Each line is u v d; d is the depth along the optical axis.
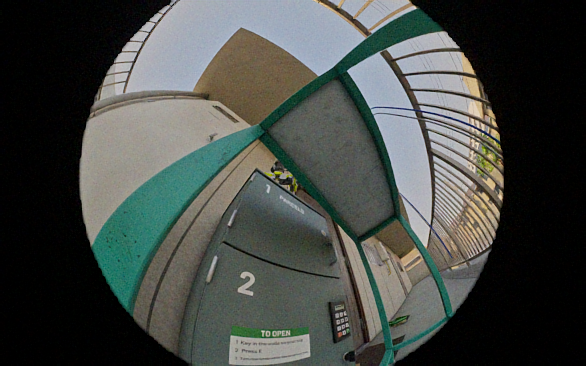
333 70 0.231
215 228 0.546
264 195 0.404
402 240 4.156
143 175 0.197
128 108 0.169
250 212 0.309
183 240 0.375
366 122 0.309
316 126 0.330
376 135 0.311
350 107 0.300
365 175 0.408
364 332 0.392
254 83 1.539
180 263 0.296
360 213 0.503
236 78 1.469
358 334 0.378
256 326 0.104
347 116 0.314
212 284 0.126
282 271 0.237
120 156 0.129
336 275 0.334
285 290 0.200
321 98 0.292
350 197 0.455
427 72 0.199
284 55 1.325
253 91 1.602
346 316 0.192
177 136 0.396
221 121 0.818
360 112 0.300
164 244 0.291
